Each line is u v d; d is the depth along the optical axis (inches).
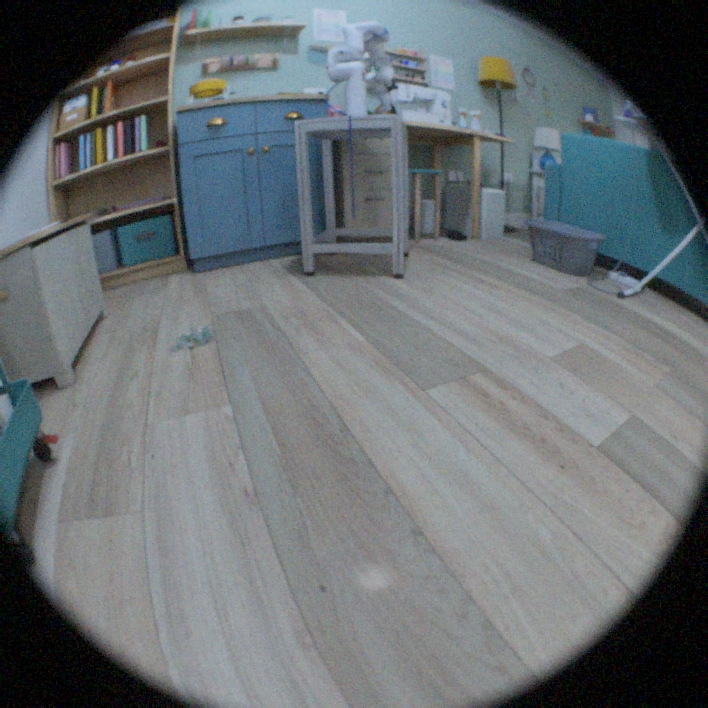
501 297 48.73
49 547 14.05
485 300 47.65
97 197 63.97
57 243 30.27
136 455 23.03
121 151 54.86
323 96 59.14
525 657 9.71
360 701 9.14
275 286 55.98
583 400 26.44
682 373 27.85
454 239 85.74
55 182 49.19
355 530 18.03
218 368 34.08
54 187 51.02
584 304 46.55
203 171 58.49
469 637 11.62
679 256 43.98
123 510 18.37
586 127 107.24
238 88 67.05
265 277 60.94
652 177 43.55
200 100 64.97
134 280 67.38
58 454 22.07
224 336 40.43
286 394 29.83
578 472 19.64
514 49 83.64
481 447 23.10
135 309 51.53
